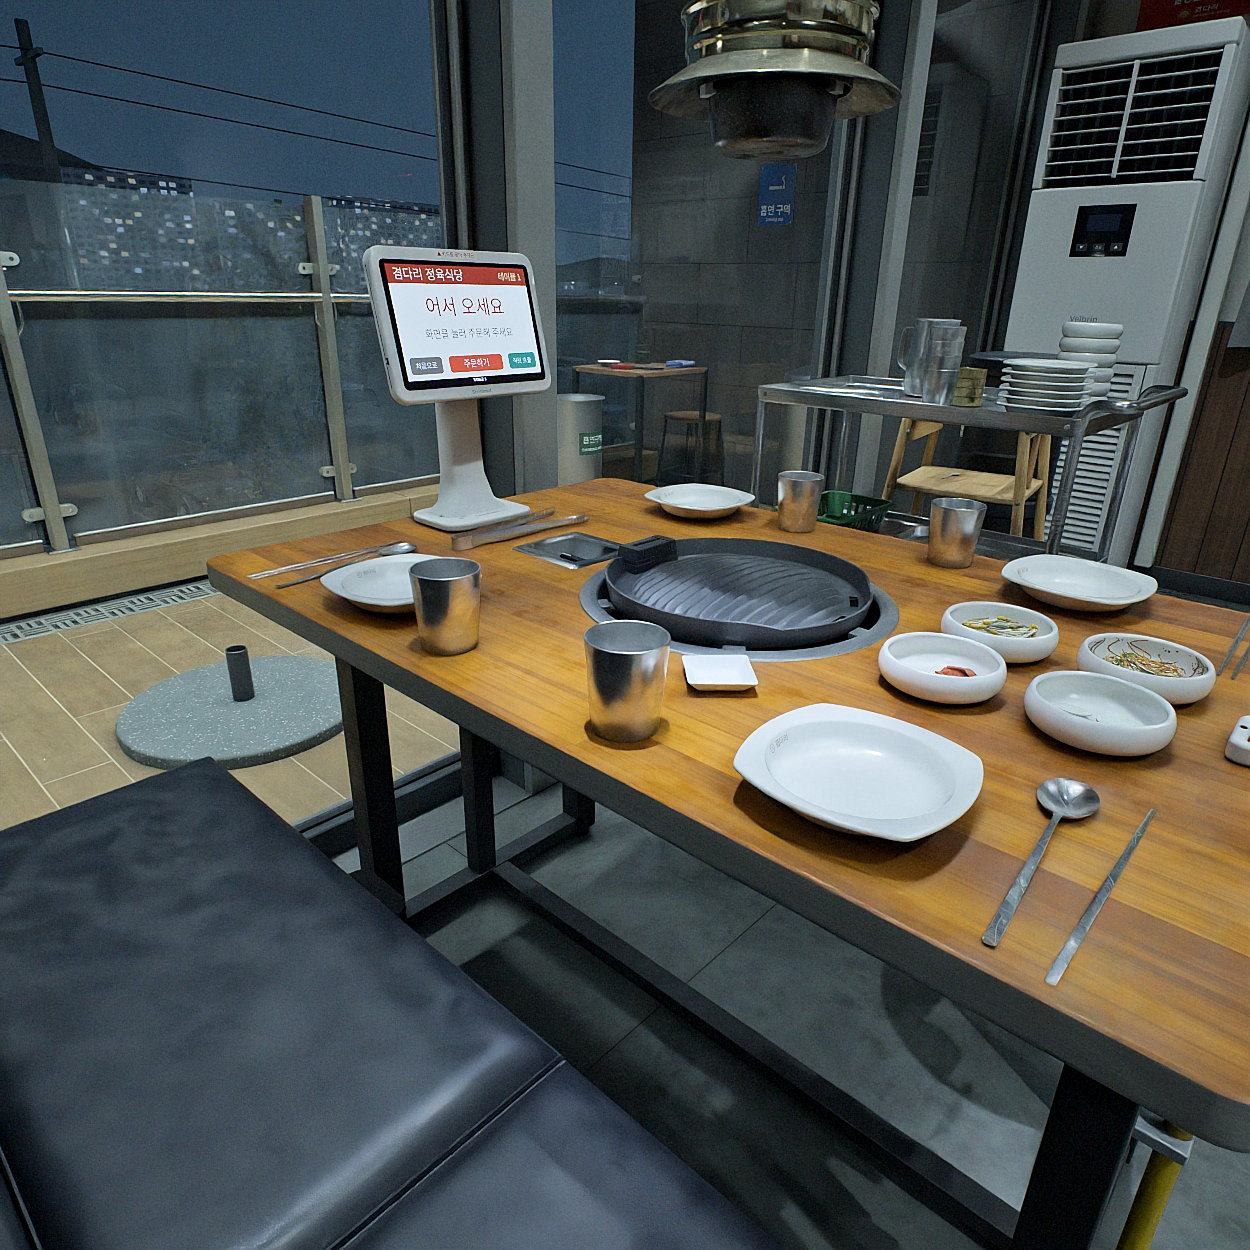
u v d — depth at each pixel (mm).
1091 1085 598
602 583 1062
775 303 4182
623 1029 1302
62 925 879
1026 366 1618
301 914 901
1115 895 526
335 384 3504
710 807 607
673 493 1447
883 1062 1255
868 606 945
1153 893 528
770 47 741
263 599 1012
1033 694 714
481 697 763
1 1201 619
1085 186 2896
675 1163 656
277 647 2639
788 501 1291
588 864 1674
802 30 733
